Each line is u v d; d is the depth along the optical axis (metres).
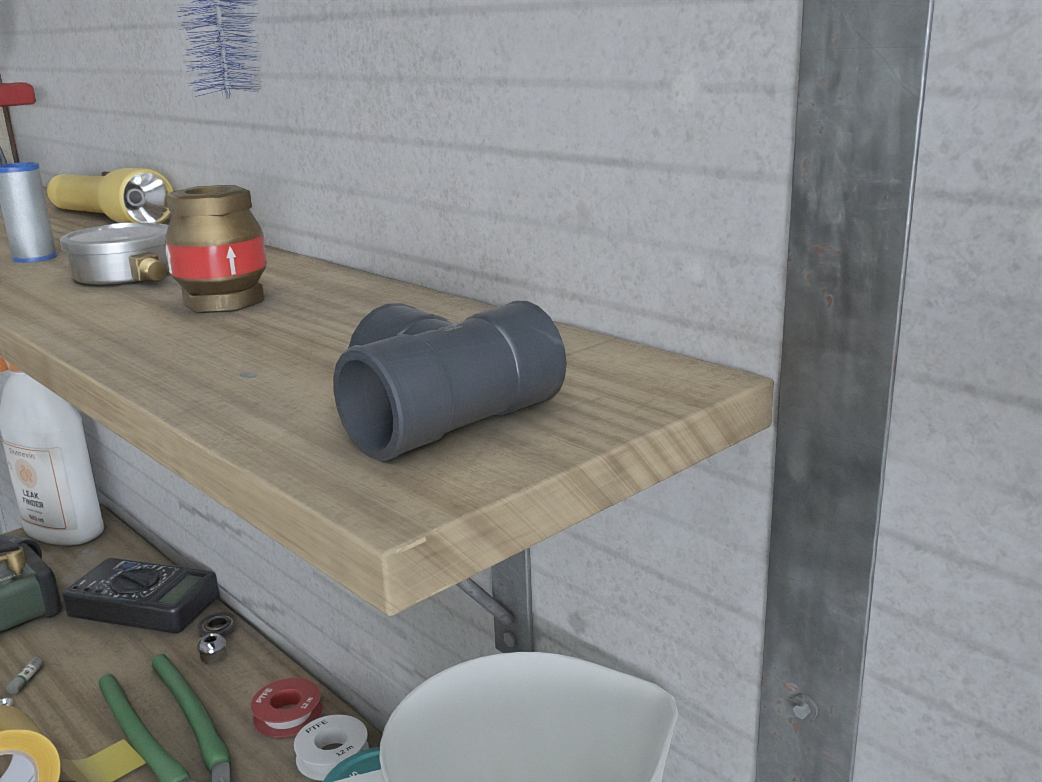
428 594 0.295
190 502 0.945
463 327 0.354
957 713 0.386
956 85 0.324
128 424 0.410
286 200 0.661
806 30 0.354
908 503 0.378
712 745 0.495
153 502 1.024
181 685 0.800
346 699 0.802
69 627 0.910
